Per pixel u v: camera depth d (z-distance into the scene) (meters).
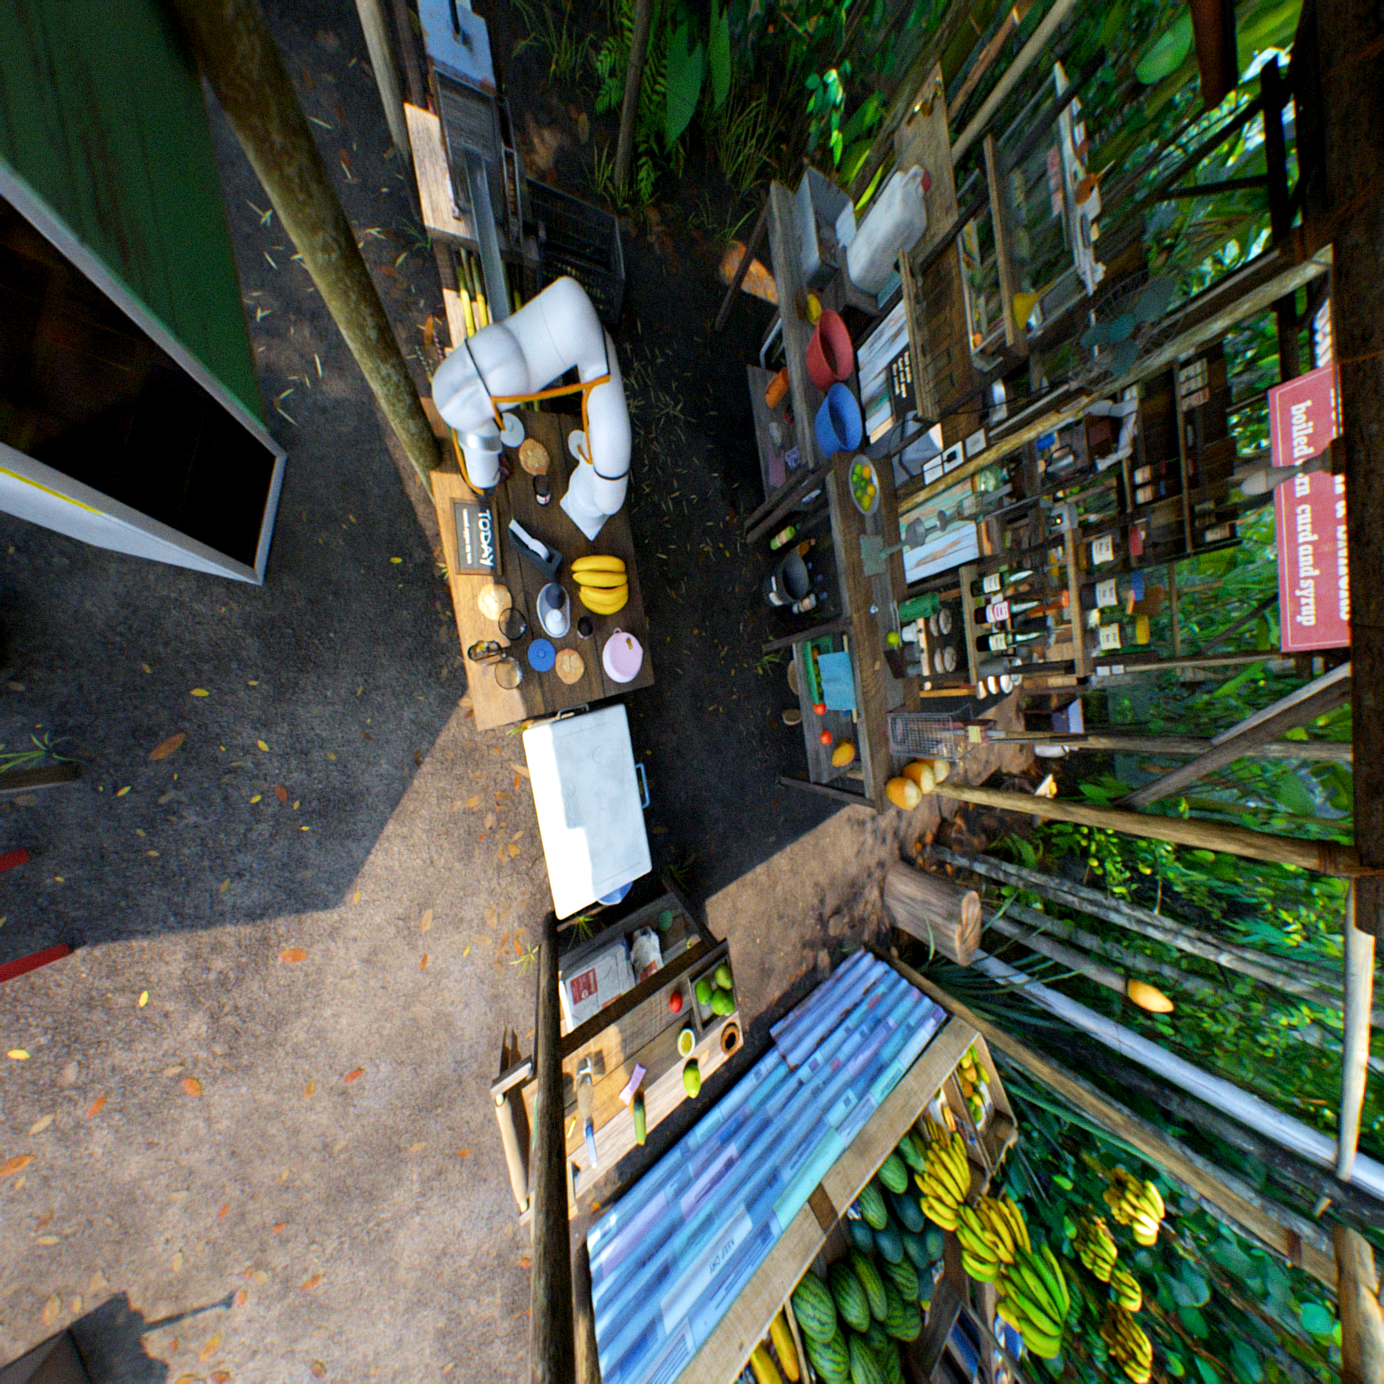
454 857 1.532
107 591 1.076
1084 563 1.189
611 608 0.984
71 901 1.028
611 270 1.900
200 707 1.171
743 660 2.354
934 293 1.579
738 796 2.311
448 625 1.541
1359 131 0.742
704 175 2.244
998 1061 2.692
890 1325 1.493
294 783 1.285
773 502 2.084
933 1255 1.679
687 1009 1.285
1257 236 6.574
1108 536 1.131
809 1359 1.466
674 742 2.086
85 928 1.040
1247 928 2.385
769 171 2.476
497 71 1.137
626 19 1.807
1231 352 4.003
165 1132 1.106
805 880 2.605
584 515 0.917
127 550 1.057
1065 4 1.603
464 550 0.833
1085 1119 2.241
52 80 0.188
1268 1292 1.798
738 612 2.345
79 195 0.194
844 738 2.282
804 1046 2.285
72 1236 1.008
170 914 1.126
